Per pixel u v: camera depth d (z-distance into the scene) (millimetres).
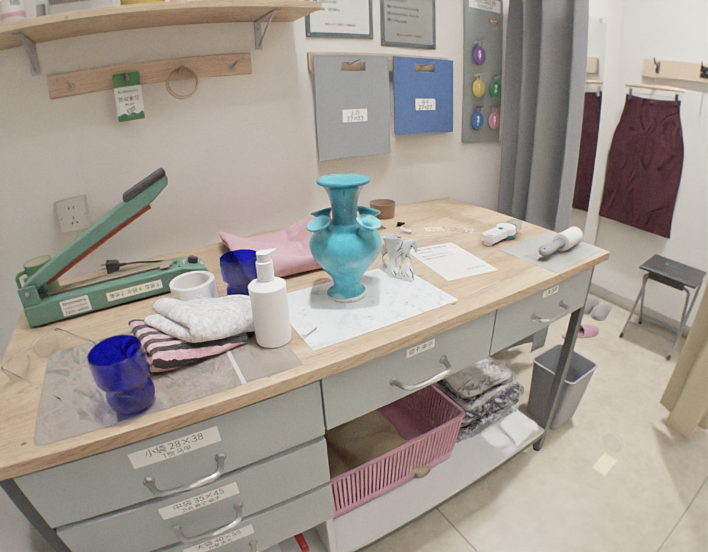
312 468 765
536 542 1080
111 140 950
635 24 1760
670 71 1678
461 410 1205
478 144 1600
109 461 534
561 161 1505
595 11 1685
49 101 829
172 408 559
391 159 1418
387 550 1111
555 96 1374
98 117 910
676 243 1945
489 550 1079
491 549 1081
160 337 665
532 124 1472
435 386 1316
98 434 502
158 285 881
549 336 2129
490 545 1094
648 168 1935
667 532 1006
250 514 730
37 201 900
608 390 1687
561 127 1443
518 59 1433
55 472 491
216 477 597
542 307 982
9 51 726
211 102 1048
